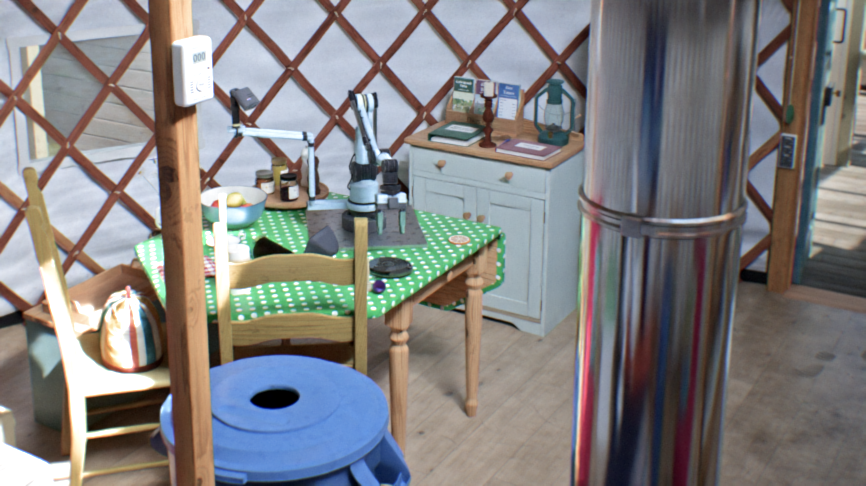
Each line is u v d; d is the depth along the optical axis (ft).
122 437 13.785
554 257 16.137
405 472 9.645
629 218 4.494
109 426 14.033
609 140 4.529
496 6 17.659
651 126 4.396
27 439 13.764
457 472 12.992
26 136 16.179
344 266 10.996
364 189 13.259
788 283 17.660
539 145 15.995
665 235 4.474
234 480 8.883
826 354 15.652
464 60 17.750
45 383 13.865
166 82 6.407
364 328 11.274
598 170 4.614
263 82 17.557
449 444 13.559
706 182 4.435
